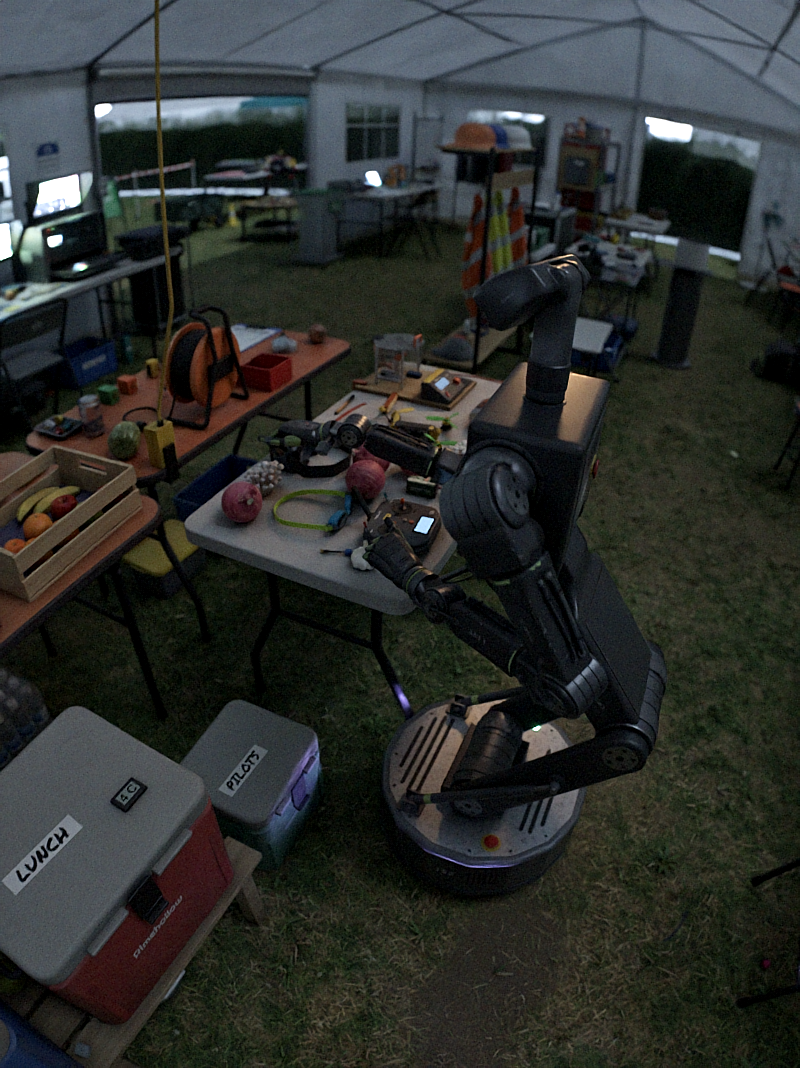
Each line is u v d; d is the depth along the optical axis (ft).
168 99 14.167
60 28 9.246
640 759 3.700
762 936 4.536
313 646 7.318
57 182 11.173
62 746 3.513
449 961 4.526
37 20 8.447
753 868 5.067
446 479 4.802
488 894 4.811
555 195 15.490
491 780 4.404
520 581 2.806
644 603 8.121
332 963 4.472
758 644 7.529
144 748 3.574
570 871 5.195
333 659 7.142
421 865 4.810
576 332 12.216
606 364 14.394
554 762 4.020
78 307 14.313
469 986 4.352
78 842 3.020
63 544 4.491
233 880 4.090
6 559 3.990
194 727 6.306
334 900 4.931
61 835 3.035
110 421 6.432
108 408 6.688
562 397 3.165
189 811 3.289
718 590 8.369
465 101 26.004
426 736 5.414
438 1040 3.982
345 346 8.270
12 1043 2.123
